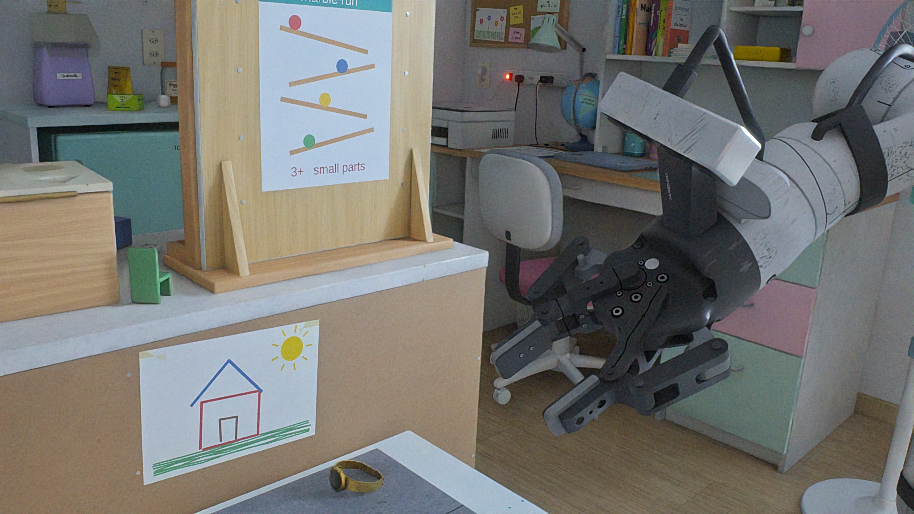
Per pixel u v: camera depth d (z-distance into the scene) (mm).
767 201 389
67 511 694
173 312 741
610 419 2260
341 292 868
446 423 1050
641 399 401
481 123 2976
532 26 3107
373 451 913
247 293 810
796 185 441
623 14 2549
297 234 909
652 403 407
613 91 407
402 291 935
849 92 484
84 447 693
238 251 823
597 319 462
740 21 2308
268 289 827
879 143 443
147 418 732
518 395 2398
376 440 962
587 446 2094
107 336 686
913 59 518
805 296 1848
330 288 856
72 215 708
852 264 1991
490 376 2533
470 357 1054
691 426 2210
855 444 2152
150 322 713
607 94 410
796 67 2085
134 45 2422
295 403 857
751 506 1826
